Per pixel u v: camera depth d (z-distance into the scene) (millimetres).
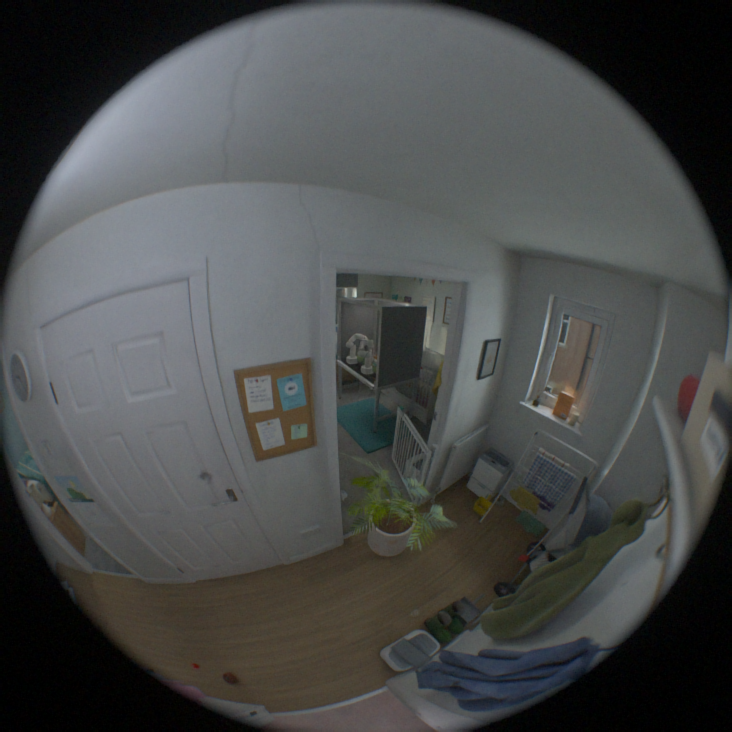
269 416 895
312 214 713
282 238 696
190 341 648
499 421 2038
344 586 1217
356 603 1083
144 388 586
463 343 1406
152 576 694
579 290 1173
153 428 645
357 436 3000
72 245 210
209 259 592
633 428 689
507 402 1939
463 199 698
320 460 1140
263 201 606
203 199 491
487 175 456
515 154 299
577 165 214
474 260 1233
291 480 1086
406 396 3590
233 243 615
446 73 116
